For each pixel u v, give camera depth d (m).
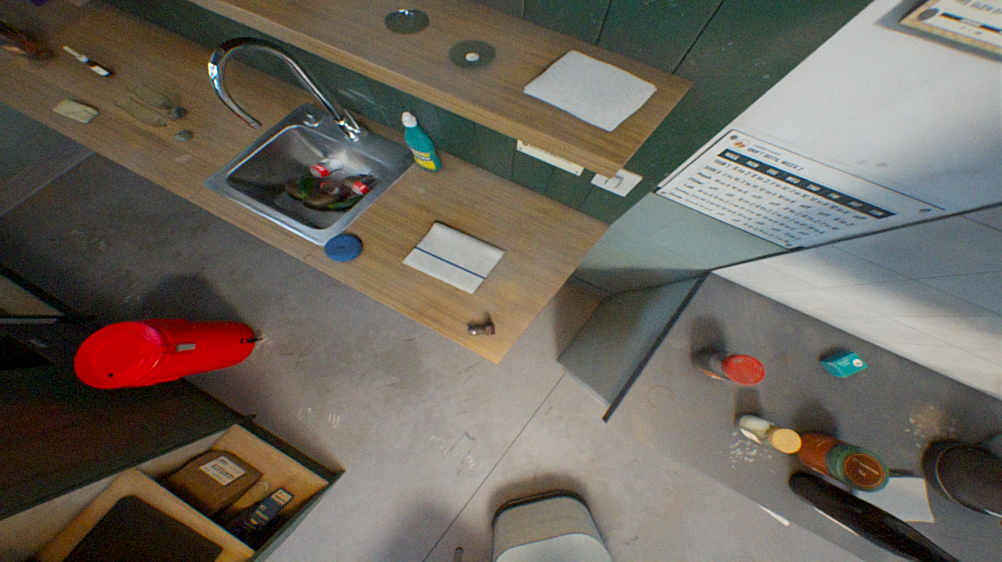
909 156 0.342
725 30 0.302
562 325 1.641
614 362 0.952
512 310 0.757
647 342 0.860
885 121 0.322
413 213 0.832
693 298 0.787
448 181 0.861
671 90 0.358
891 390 0.725
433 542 1.367
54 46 1.001
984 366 0.626
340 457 1.462
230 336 1.472
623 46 0.363
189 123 0.915
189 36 0.983
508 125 0.355
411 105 0.726
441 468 1.449
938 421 0.706
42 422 0.977
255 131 0.907
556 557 1.113
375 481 1.434
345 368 1.577
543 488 1.427
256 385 1.553
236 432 1.368
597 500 1.414
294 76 0.887
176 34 1.017
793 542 1.370
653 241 0.820
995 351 0.567
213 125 0.913
